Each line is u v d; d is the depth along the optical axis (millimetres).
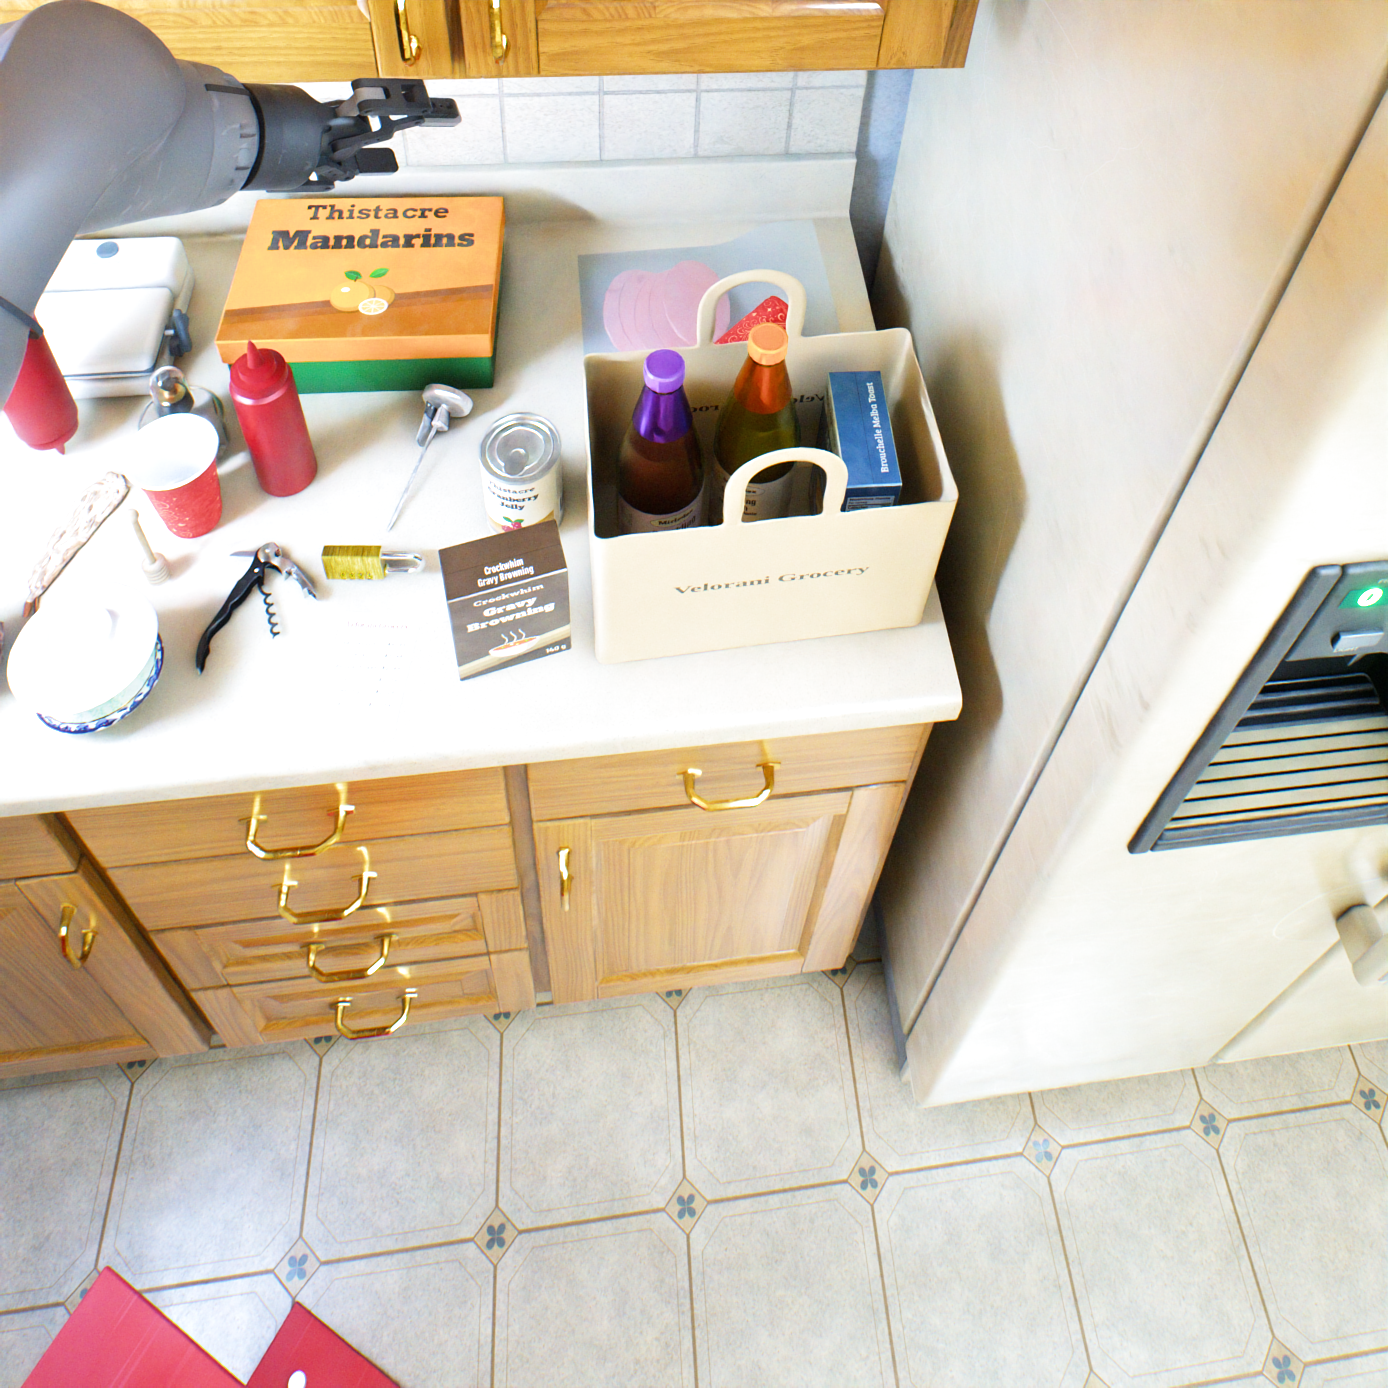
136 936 1322
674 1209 1572
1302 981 1433
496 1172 1585
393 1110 1622
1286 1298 1556
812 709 1143
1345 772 1073
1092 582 972
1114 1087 1701
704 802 1193
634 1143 1617
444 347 1316
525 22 989
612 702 1133
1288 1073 1729
